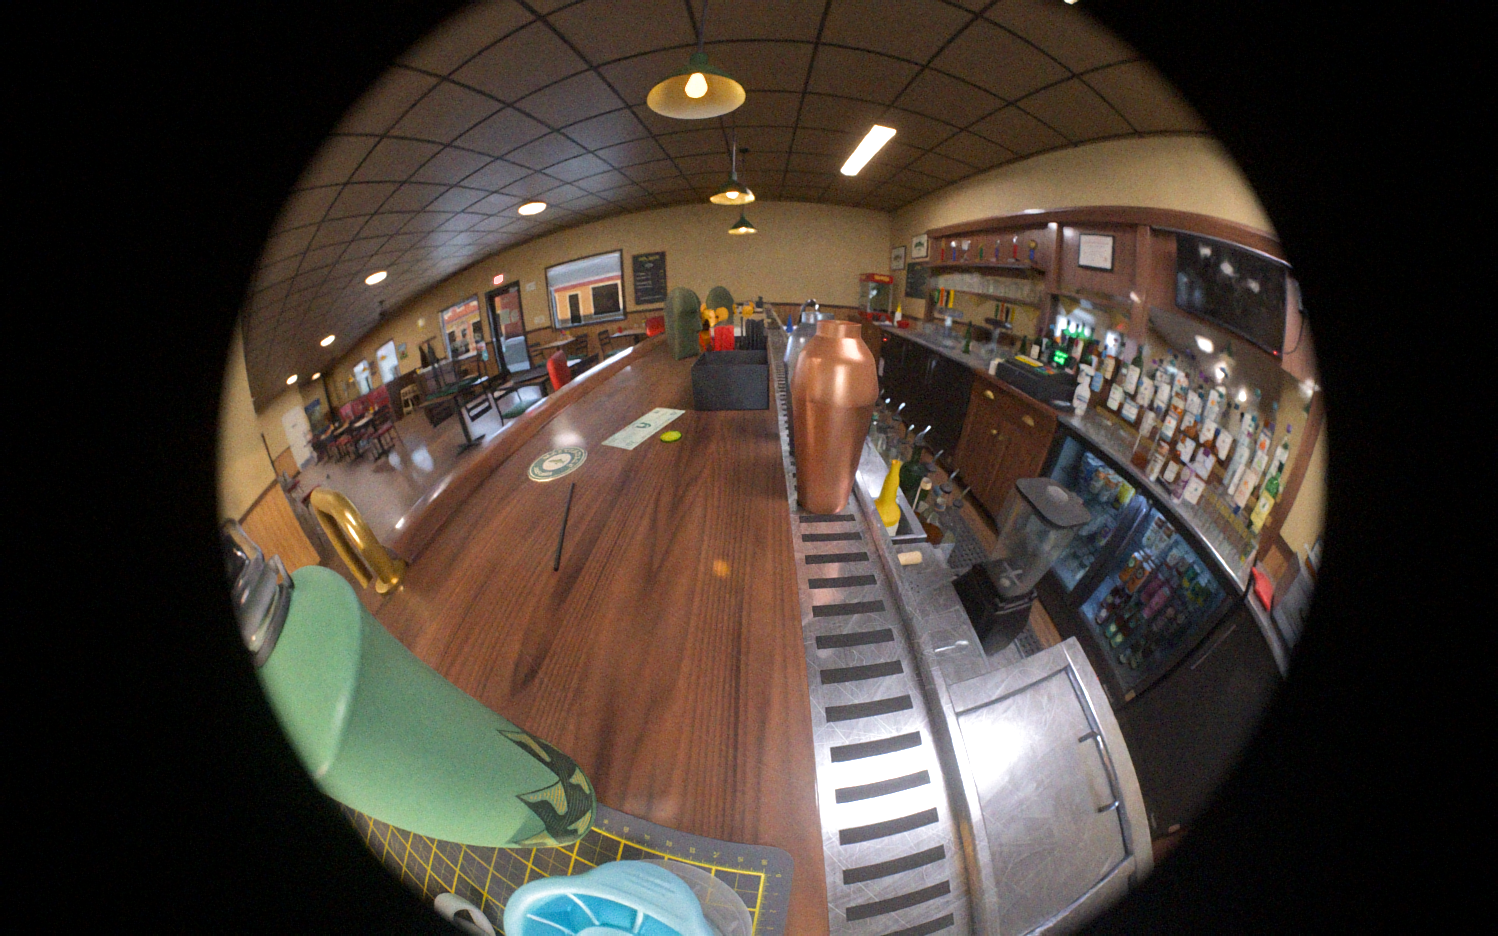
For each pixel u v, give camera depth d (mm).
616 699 155
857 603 252
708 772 122
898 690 181
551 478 370
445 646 145
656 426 511
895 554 280
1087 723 203
